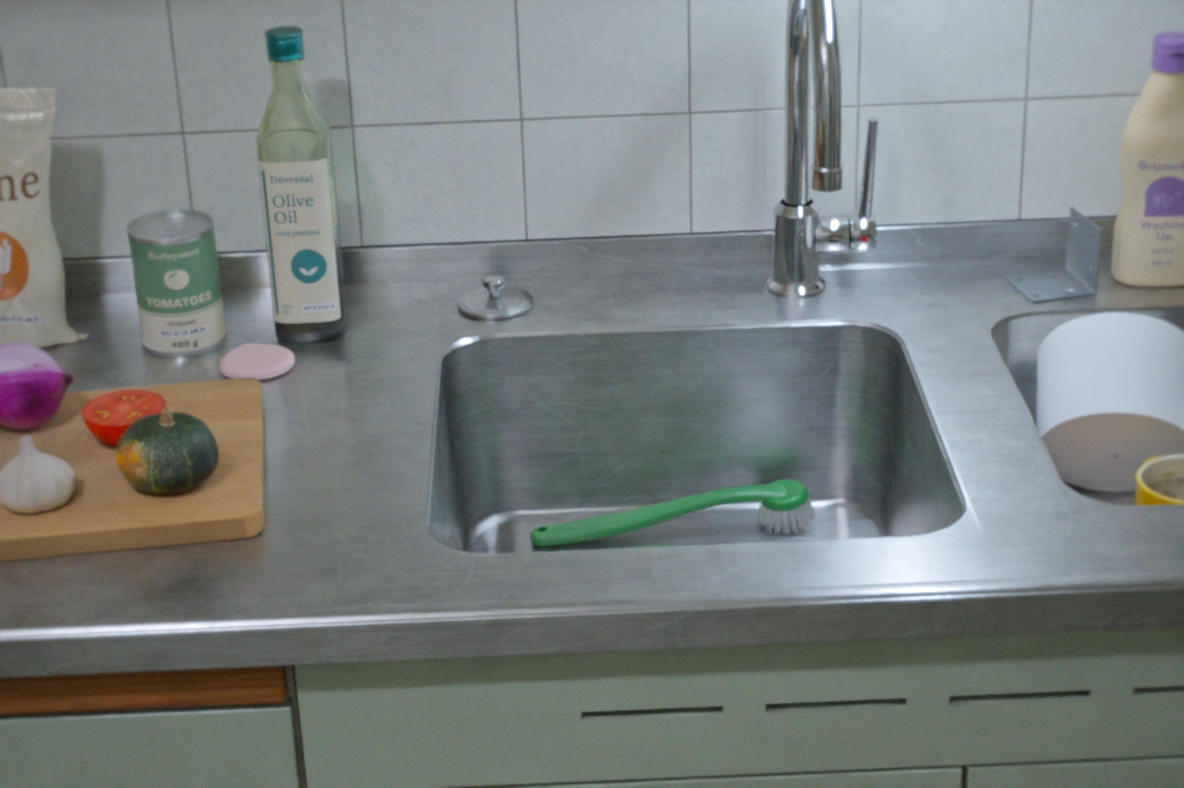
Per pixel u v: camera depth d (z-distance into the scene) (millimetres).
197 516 1583
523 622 1488
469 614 1488
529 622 1488
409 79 1937
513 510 1967
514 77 1939
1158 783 1589
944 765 1577
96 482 1636
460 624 1487
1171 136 1888
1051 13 1927
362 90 1940
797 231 1932
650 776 1574
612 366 1919
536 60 1933
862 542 1558
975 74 1949
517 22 1917
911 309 1925
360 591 1519
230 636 1486
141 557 1572
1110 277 1975
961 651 1536
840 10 1920
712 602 1490
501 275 2014
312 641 1490
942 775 1581
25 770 1558
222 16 1908
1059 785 1587
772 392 1932
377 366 1854
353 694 1537
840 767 1575
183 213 1902
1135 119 1897
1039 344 1921
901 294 1955
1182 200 1915
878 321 1904
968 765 1584
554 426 1939
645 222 2001
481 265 2010
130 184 1972
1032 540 1552
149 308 1870
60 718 1540
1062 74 1951
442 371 1869
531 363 1916
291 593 1520
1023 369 1926
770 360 1921
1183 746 1576
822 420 1943
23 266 1863
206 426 1624
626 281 2003
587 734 1557
